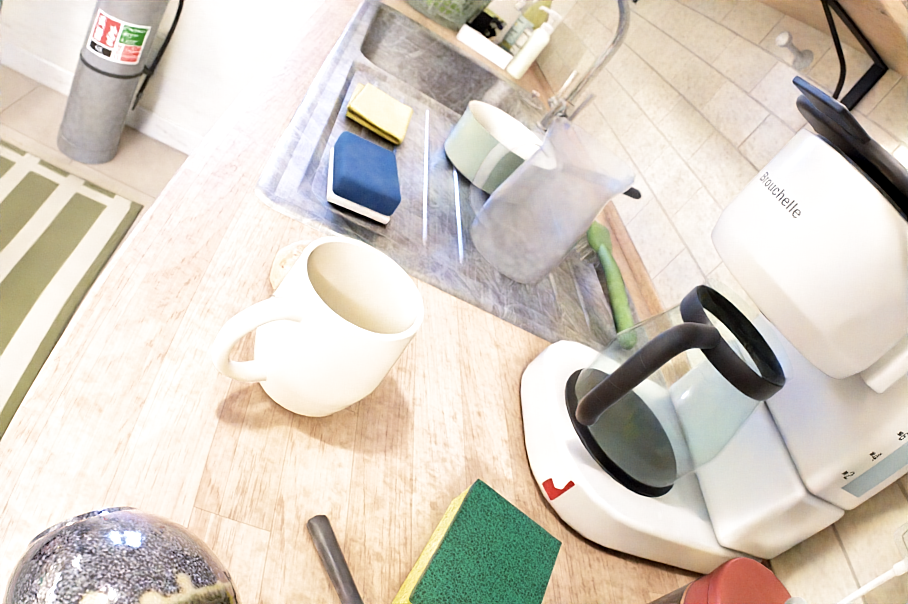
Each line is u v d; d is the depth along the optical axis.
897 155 0.524
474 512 0.320
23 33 1.586
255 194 0.465
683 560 0.414
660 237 0.853
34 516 0.205
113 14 1.306
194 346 0.326
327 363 0.297
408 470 0.356
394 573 0.296
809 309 0.296
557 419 0.414
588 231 0.778
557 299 0.657
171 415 0.286
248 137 0.520
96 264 1.374
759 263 0.315
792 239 0.300
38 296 1.200
